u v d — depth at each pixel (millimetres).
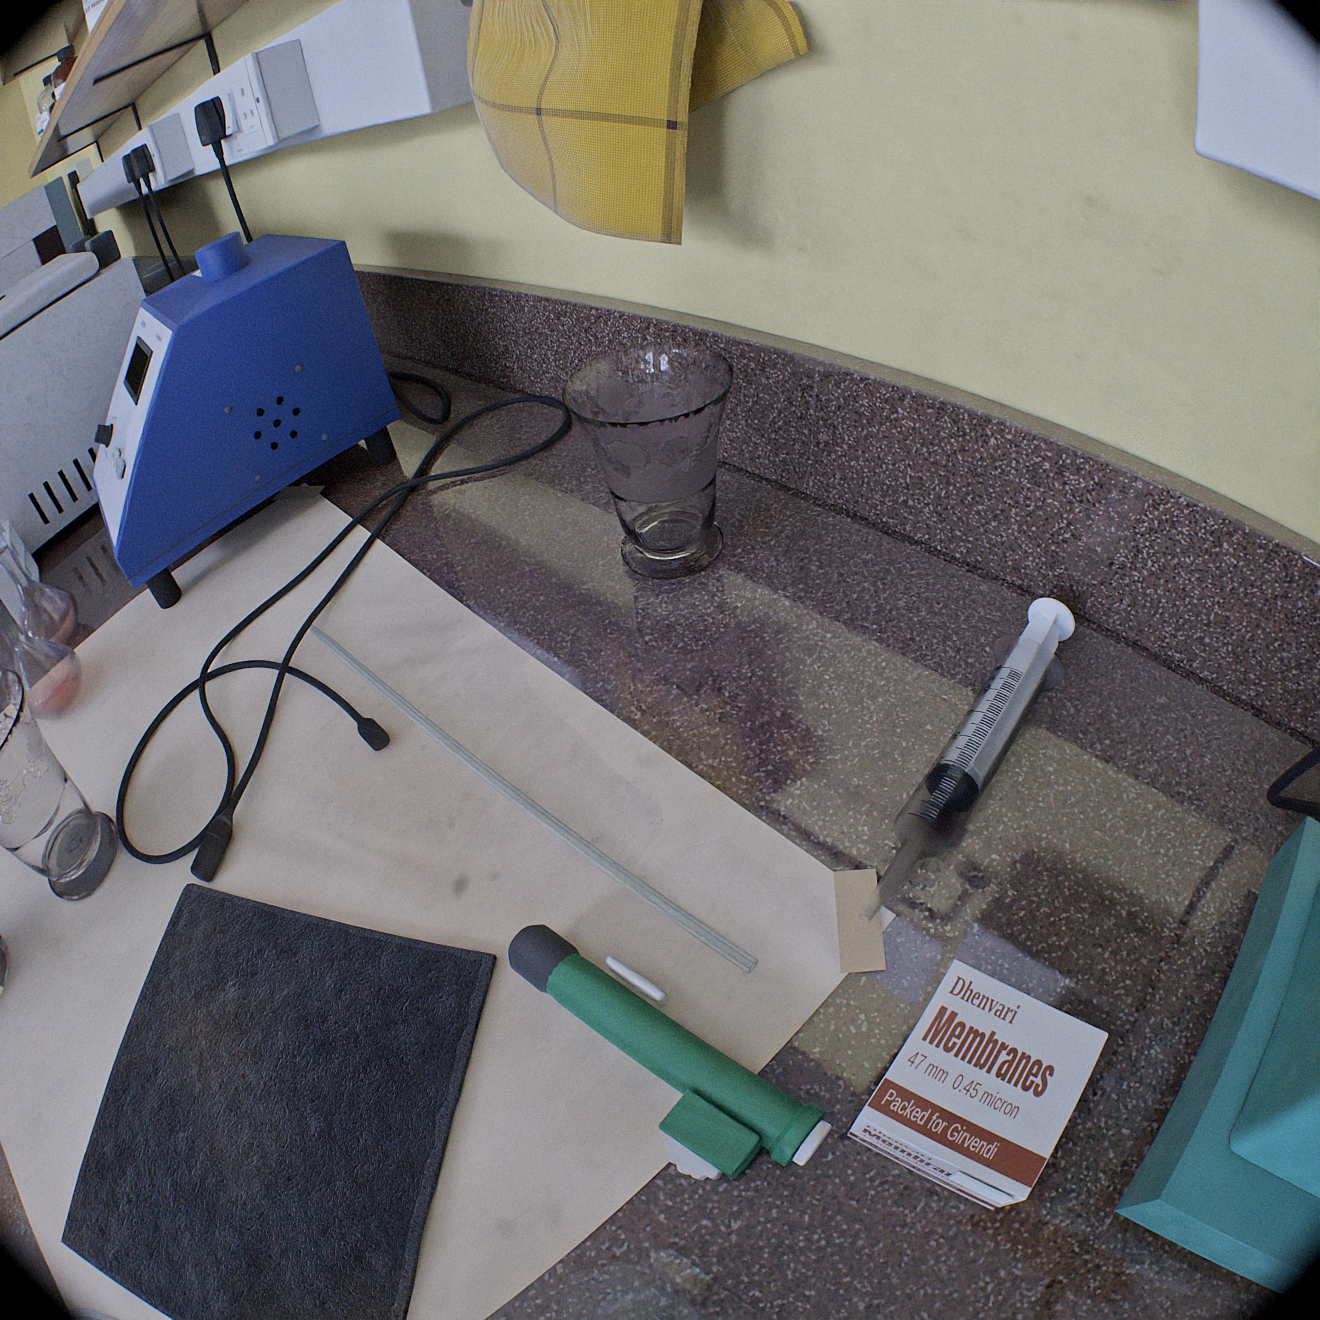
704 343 475
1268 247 220
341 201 696
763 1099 236
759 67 320
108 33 395
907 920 297
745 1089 239
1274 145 147
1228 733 328
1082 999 258
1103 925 278
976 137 287
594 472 548
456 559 499
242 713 426
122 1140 240
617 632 433
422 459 599
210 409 463
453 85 405
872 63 293
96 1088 261
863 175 343
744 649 413
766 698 388
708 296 472
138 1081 262
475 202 561
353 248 741
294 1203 226
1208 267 248
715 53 323
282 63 435
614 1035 263
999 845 313
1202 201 231
